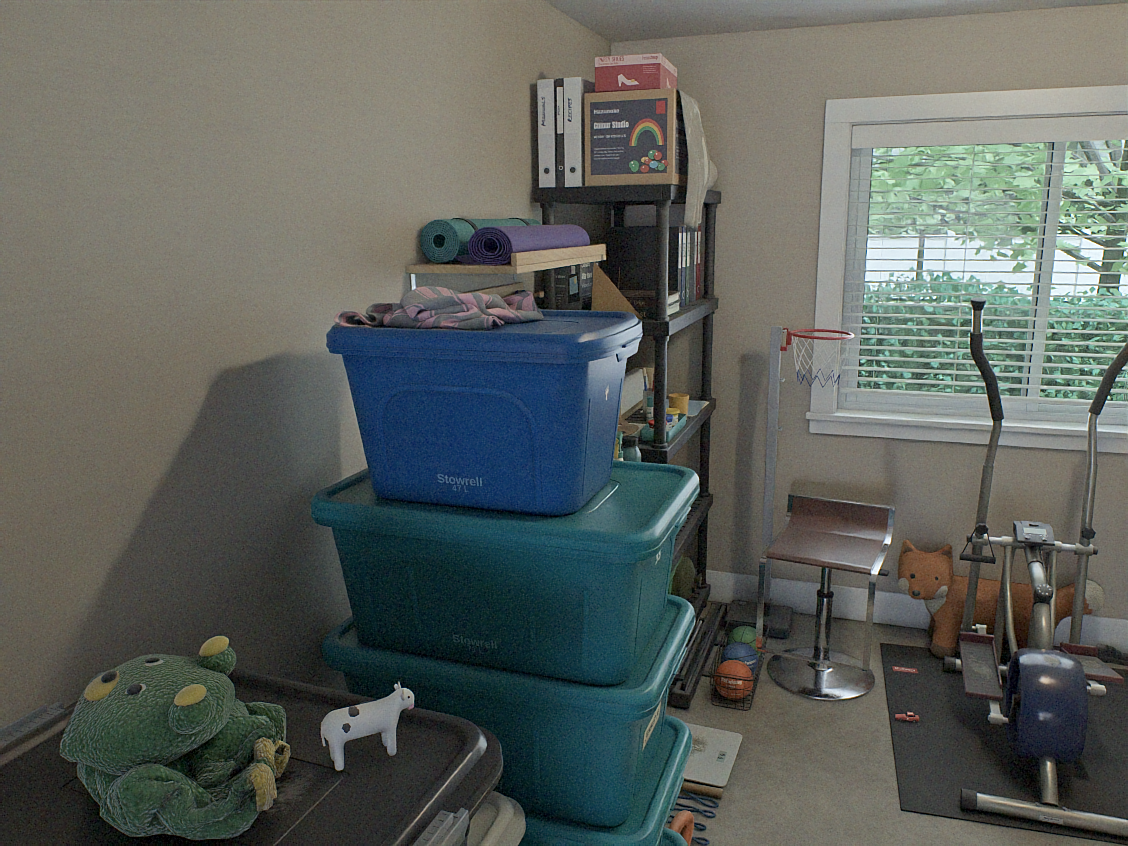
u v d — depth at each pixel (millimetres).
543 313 1810
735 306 3655
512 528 1495
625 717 1504
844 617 3779
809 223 3483
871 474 3619
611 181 2787
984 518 3068
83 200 1275
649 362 3836
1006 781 2669
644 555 1442
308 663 1883
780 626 3610
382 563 1636
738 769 2763
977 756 2797
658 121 2696
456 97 2351
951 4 2985
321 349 1854
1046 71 3096
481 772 996
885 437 3567
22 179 1182
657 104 2685
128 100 1339
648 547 1445
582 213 3394
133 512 1403
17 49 1161
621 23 3234
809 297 3546
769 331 3631
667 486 1730
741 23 3256
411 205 2166
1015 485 3439
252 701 1150
